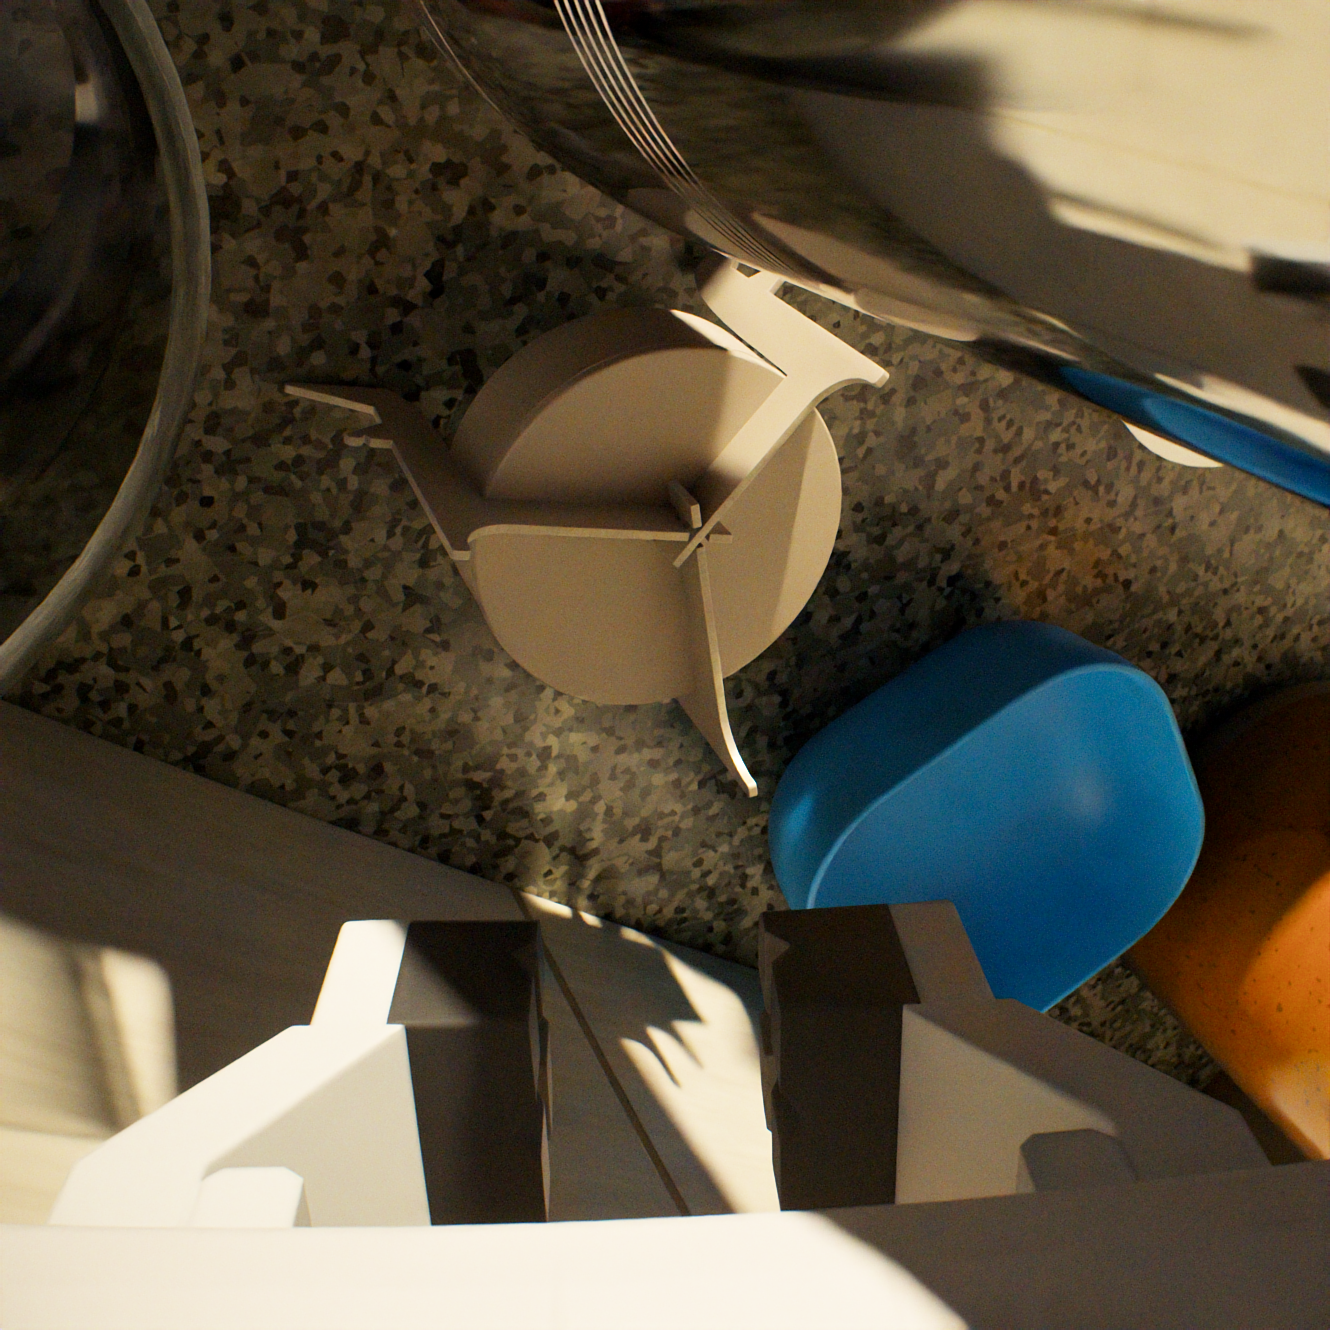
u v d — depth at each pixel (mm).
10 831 234
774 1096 111
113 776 271
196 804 284
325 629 295
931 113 69
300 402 271
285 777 306
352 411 277
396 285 269
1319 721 423
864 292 98
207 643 284
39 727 267
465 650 313
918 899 405
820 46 73
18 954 210
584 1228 68
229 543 277
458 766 325
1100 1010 484
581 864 354
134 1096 202
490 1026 99
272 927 265
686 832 365
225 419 265
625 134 105
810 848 330
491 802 334
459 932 110
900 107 71
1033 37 60
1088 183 62
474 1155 102
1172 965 422
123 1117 197
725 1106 319
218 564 277
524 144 268
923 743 331
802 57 75
